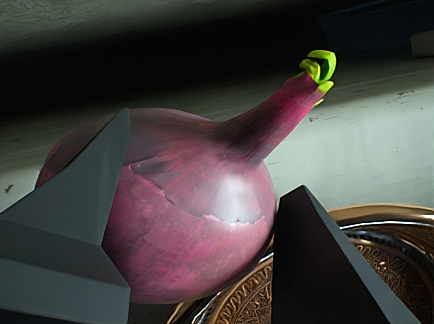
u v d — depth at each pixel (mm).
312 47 1123
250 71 902
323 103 254
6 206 210
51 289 51
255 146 125
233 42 1077
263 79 604
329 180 244
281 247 147
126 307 55
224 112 330
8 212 71
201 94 537
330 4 770
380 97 250
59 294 51
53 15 346
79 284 53
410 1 911
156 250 120
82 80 1023
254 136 124
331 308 126
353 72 468
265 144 125
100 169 94
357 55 785
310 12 894
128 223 119
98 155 97
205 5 463
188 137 128
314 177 242
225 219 125
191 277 126
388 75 381
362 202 252
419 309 274
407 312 123
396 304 123
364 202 252
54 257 58
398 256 262
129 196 119
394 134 246
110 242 120
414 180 256
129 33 644
